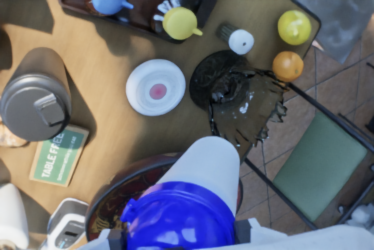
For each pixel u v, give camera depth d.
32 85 0.271
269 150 1.872
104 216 0.497
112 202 0.506
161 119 0.519
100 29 0.392
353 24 0.700
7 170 0.457
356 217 2.853
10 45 0.350
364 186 3.090
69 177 0.503
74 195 0.545
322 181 0.853
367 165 2.755
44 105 0.275
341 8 0.654
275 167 2.011
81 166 0.512
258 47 0.505
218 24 0.453
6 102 0.269
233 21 0.459
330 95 1.807
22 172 0.471
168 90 0.459
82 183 0.535
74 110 0.447
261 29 0.486
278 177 0.981
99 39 0.399
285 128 1.809
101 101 0.457
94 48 0.404
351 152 0.785
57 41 0.377
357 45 1.644
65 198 0.541
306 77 1.626
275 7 0.469
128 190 0.538
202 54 0.474
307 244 0.125
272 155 1.916
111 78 0.441
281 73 0.506
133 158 0.546
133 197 0.563
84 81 0.427
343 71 1.727
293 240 0.131
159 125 0.524
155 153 0.558
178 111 0.522
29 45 0.363
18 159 0.454
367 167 2.787
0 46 0.345
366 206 3.063
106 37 0.402
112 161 0.532
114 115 0.480
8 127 0.291
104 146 0.507
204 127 0.565
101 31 0.394
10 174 0.463
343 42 0.724
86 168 0.519
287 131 1.834
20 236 0.387
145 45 0.431
